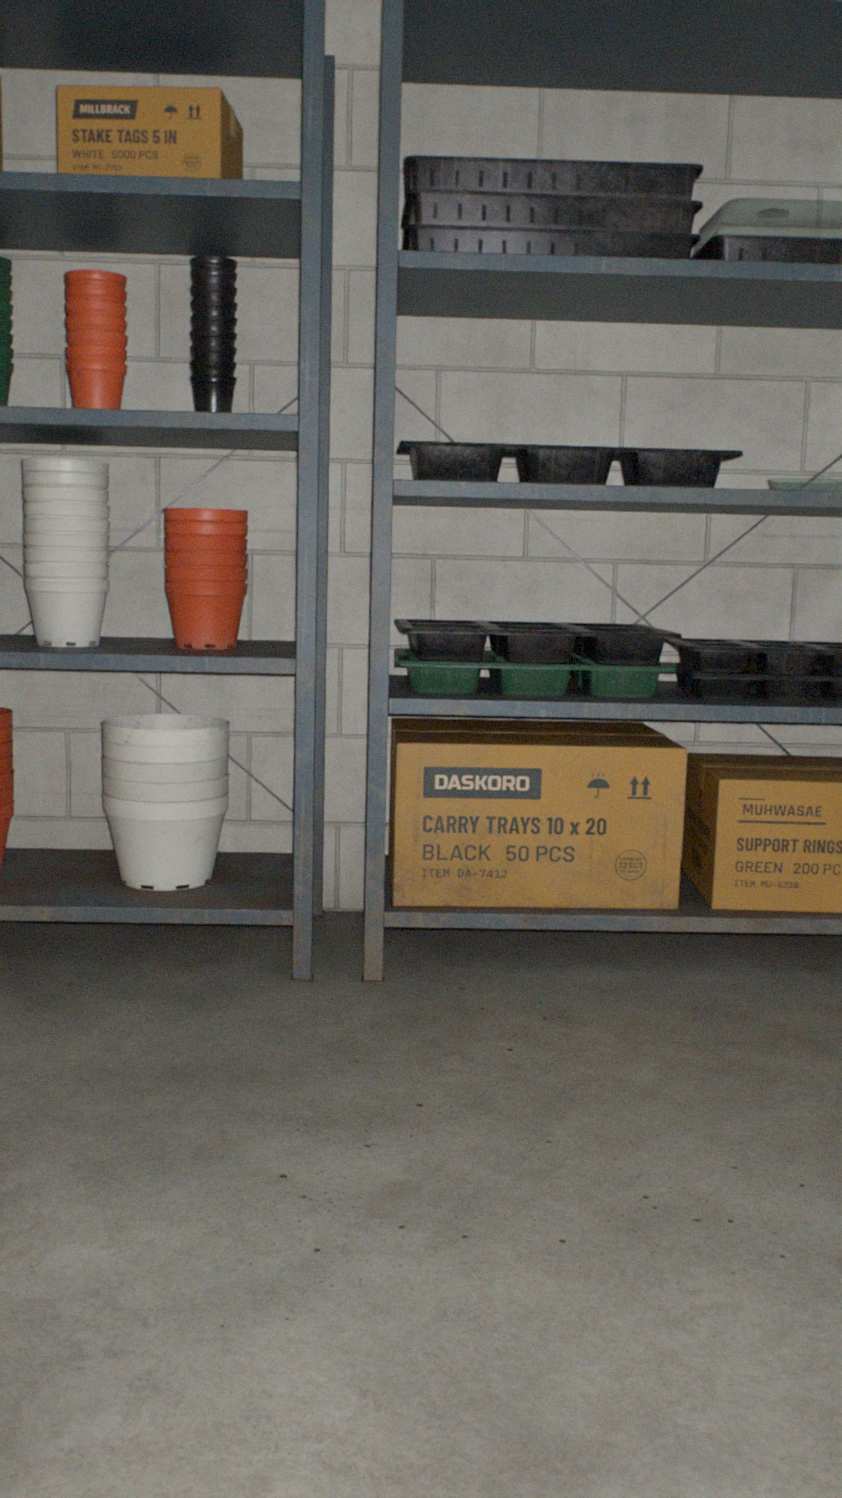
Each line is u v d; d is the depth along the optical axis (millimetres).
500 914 2554
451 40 2555
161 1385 1315
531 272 2390
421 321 2889
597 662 2611
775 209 2876
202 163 2424
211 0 2398
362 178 2842
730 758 2864
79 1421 1257
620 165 2420
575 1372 1353
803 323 2827
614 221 2454
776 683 2606
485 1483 1187
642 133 2846
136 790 2597
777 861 2608
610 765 2568
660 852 2598
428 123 2830
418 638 2561
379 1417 1274
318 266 2368
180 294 2866
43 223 2581
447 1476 1195
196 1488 1172
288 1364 1354
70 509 2537
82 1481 1177
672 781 2578
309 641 2464
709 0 2343
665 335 2908
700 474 2552
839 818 2593
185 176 2429
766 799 2591
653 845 2595
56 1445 1223
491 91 2824
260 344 2886
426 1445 1236
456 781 2558
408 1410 1286
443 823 2570
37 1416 1263
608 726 2874
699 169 2452
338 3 2790
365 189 2846
